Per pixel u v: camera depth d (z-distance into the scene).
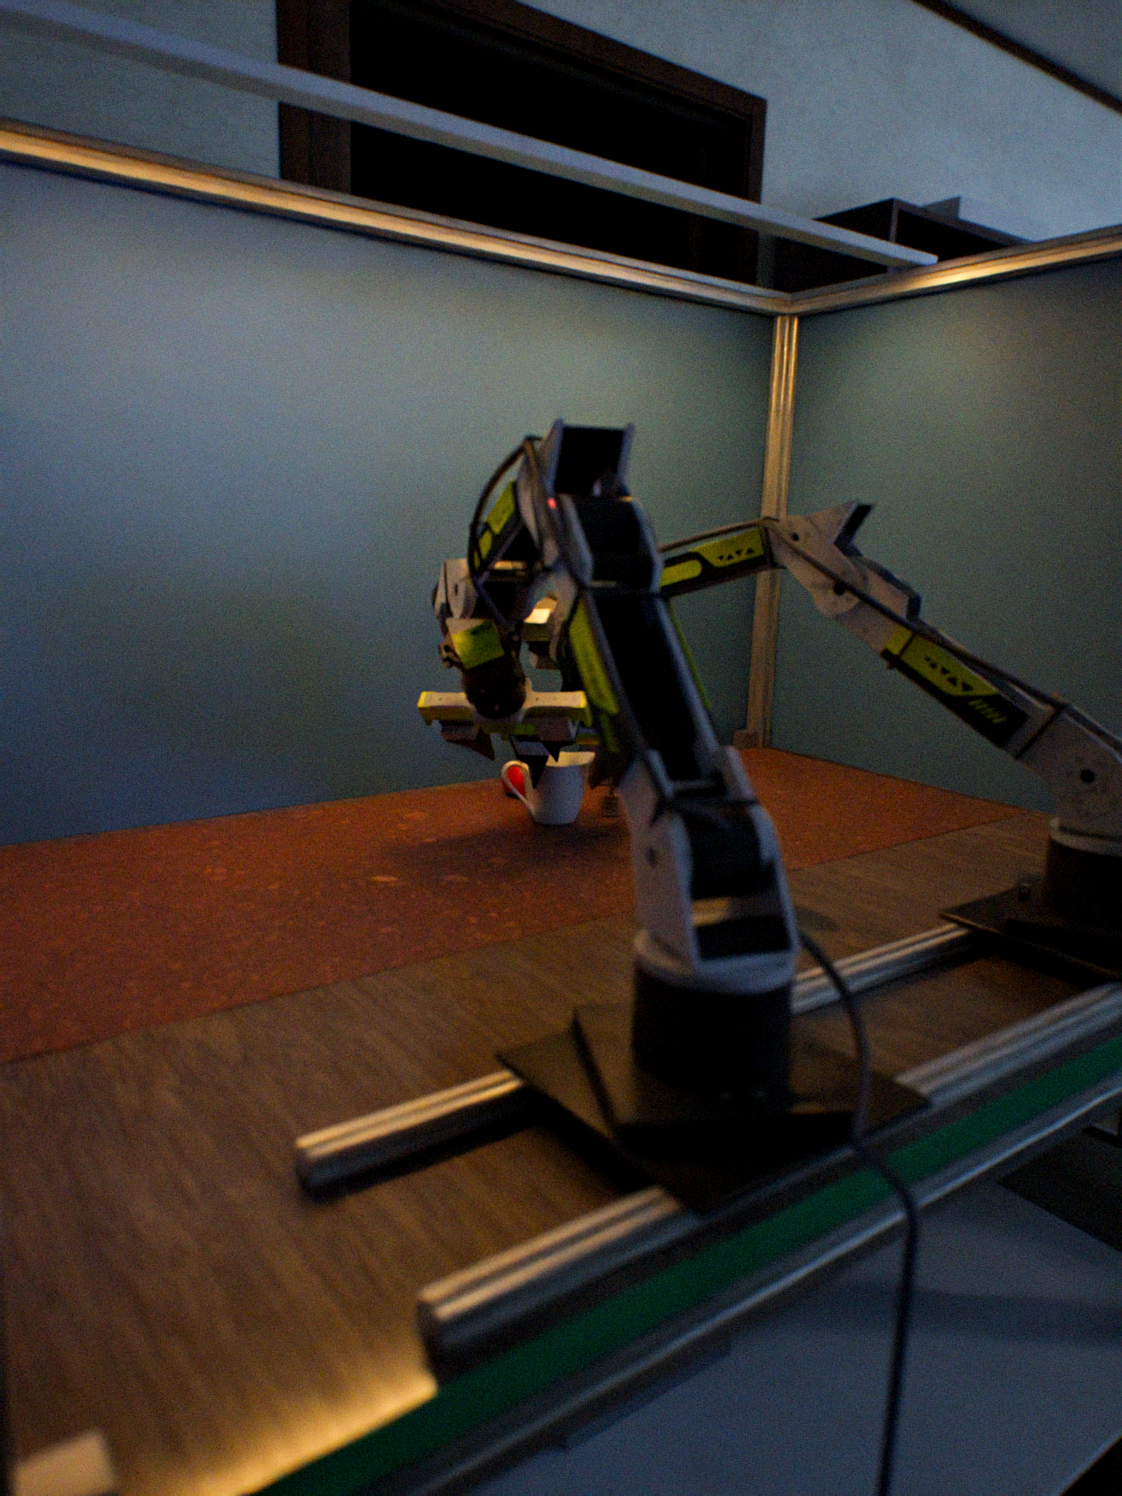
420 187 3.589
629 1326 0.491
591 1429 1.034
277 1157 0.580
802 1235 0.562
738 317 1.579
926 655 0.913
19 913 0.922
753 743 1.730
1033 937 0.858
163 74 1.543
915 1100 0.608
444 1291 0.454
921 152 2.582
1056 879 0.880
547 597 1.159
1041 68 2.799
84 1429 0.404
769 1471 1.007
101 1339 0.448
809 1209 0.561
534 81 3.029
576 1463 1.010
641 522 0.735
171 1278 0.486
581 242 2.866
